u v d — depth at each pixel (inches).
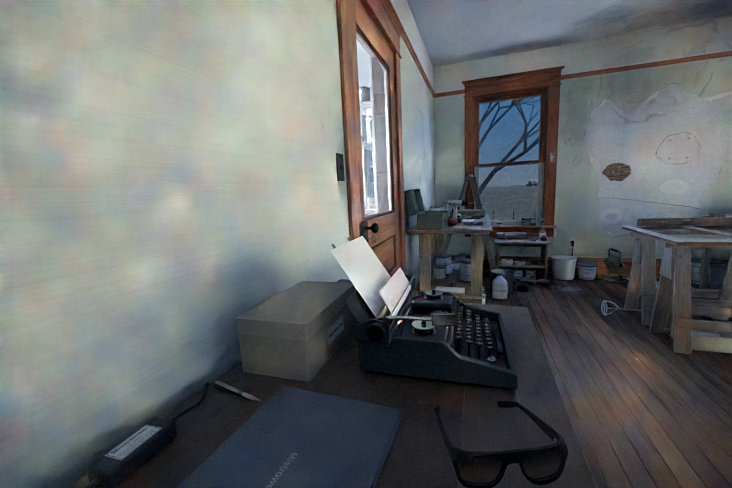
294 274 41.22
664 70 132.39
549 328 98.57
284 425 19.67
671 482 46.97
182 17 25.48
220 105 29.27
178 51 25.17
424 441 19.01
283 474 16.21
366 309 26.44
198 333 27.15
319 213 47.55
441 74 159.92
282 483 15.71
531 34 130.49
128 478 17.46
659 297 89.47
